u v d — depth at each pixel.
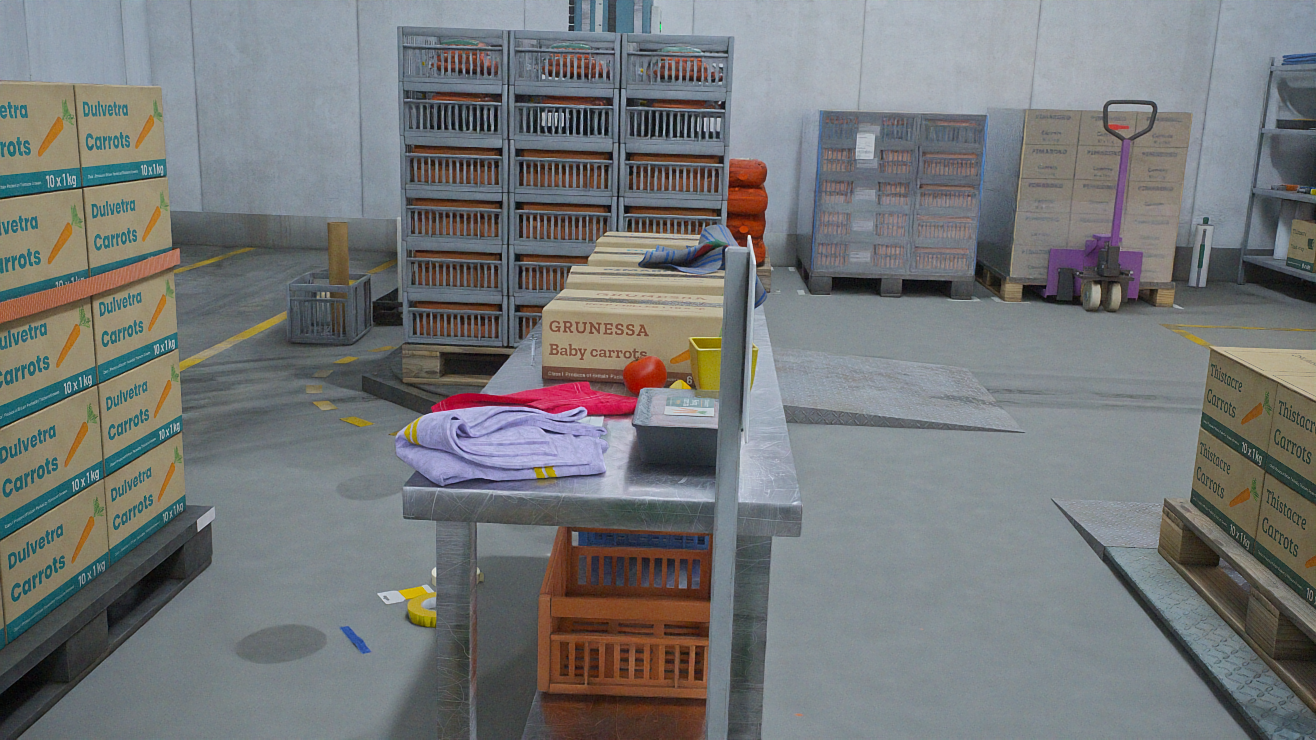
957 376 5.376
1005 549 3.324
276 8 8.625
